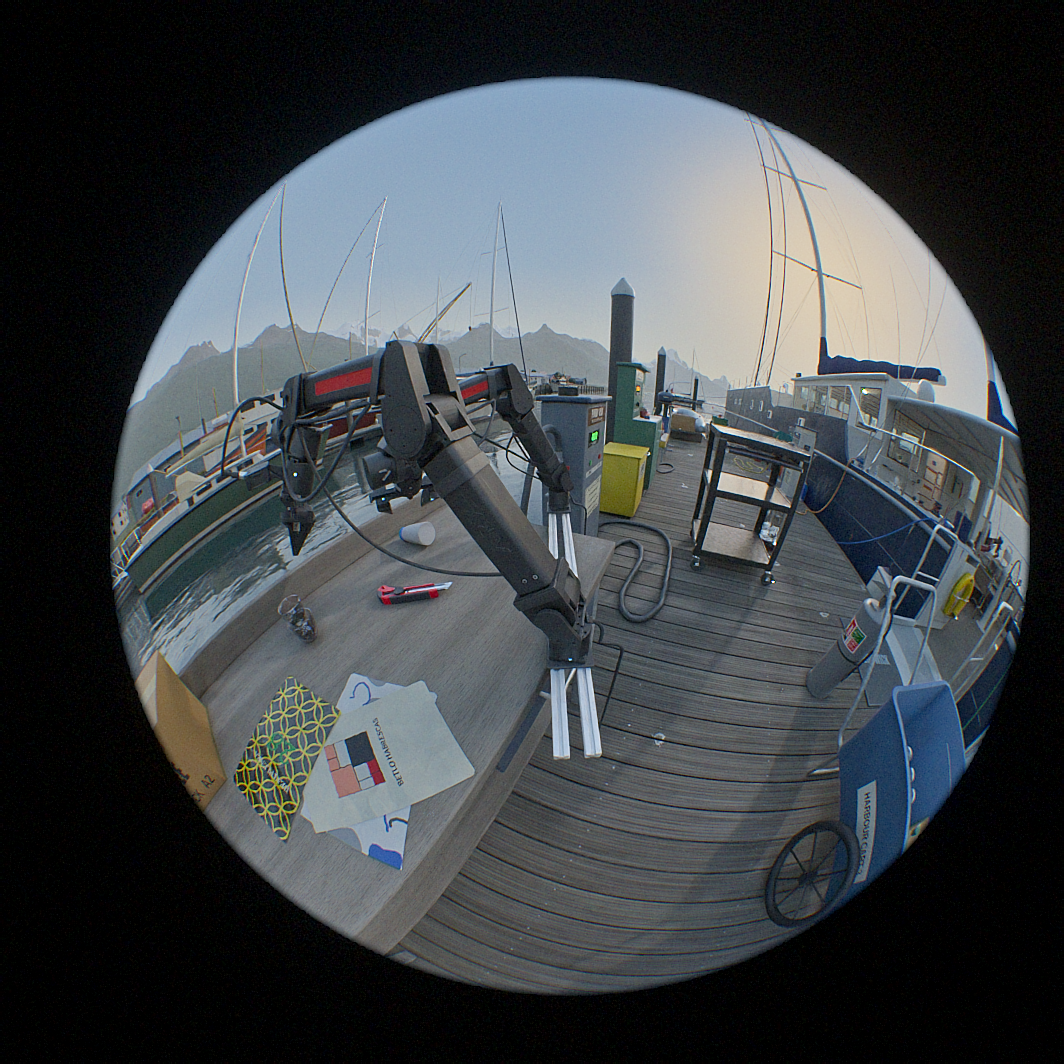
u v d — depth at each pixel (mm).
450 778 232
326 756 196
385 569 589
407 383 196
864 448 2458
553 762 872
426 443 231
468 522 282
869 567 2025
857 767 315
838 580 1813
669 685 1193
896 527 1573
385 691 324
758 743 834
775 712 952
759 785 650
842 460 2792
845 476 2723
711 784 721
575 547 703
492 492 278
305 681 289
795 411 4615
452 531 757
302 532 297
